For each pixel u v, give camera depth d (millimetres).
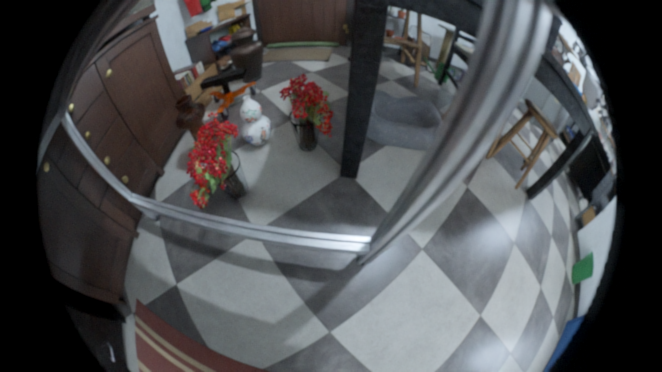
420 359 386
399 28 1400
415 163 829
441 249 611
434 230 654
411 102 957
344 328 479
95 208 309
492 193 740
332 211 703
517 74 59
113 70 273
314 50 1604
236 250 612
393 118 955
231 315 481
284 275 576
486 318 421
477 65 83
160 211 447
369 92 447
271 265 591
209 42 983
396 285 552
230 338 431
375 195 739
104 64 202
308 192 745
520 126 609
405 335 450
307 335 465
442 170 150
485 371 256
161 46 496
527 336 264
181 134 938
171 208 456
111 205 410
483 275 529
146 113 574
